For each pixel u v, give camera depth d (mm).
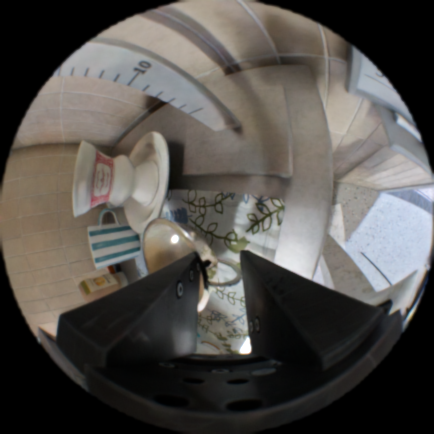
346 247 611
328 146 71
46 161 142
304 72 58
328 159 73
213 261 100
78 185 77
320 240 84
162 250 146
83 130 187
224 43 57
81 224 320
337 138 205
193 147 126
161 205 140
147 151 179
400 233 287
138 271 268
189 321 52
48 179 170
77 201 82
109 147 363
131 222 195
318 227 84
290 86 73
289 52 50
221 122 91
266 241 108
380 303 53
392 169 144
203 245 100
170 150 164
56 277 198
